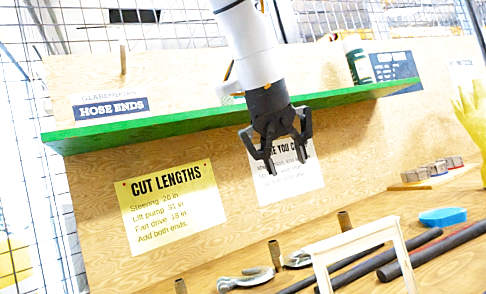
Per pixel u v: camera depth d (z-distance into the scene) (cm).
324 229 76.8
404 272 34.7
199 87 83.0
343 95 83.3
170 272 70.7
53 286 294.5
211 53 86.7
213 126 77.8
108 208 67.7
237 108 66.1
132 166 71.6
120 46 63.6
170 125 62.2
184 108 80.0
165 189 73.8
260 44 41.1
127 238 68.2
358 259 52.3
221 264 70.2
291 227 87.0
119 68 74.7
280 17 102.5
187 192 76.0
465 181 88.4
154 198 72.3
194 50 84.5
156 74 78.5
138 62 77.0
